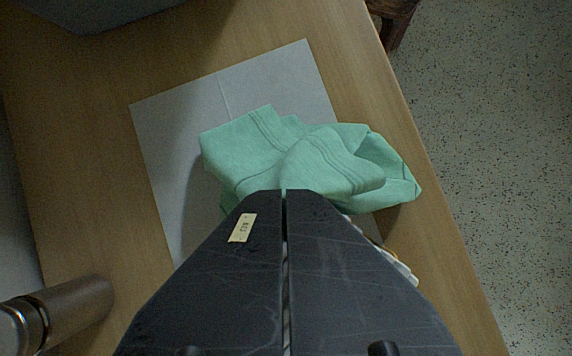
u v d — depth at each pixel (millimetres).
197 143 259
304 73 255
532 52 975
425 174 238
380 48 252
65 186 269
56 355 262
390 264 68
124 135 268
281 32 262
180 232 253
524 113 959
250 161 192
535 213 927
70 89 278
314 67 255
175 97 265
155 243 255
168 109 265
